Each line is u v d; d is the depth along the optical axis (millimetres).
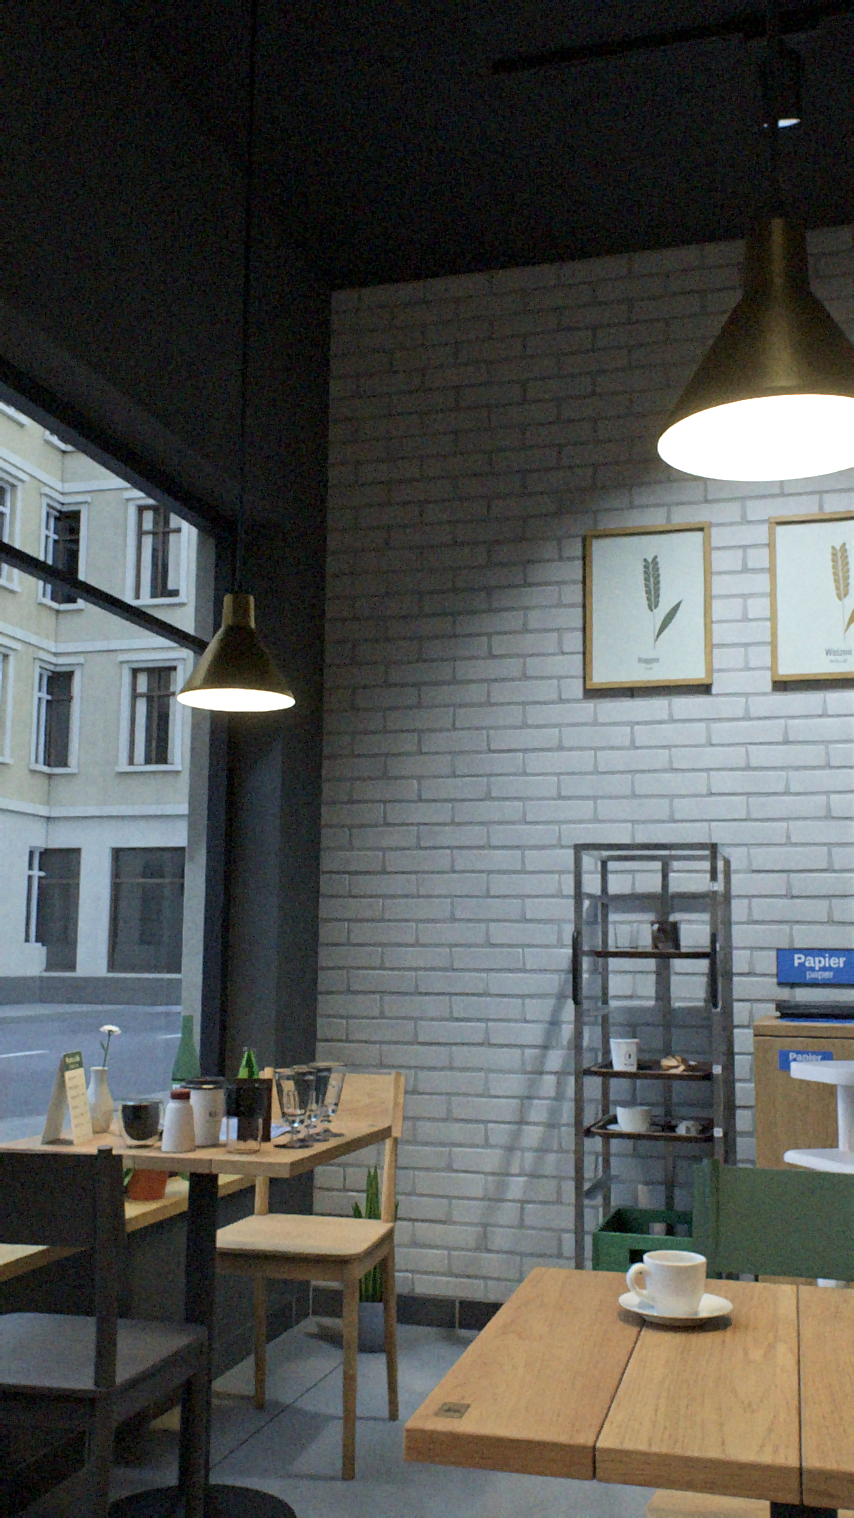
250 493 4132
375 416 4750
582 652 4452
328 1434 3361
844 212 4311
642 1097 4231
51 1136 2778
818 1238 2040
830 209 4294
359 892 4556
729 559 4357
